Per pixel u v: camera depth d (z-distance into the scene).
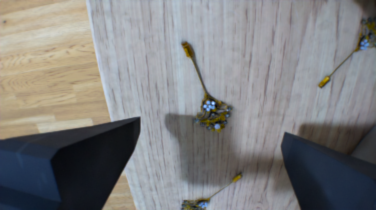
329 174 0.095
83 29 0.766
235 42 0.149
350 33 0.152
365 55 0.162
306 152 0.115
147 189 0.205
